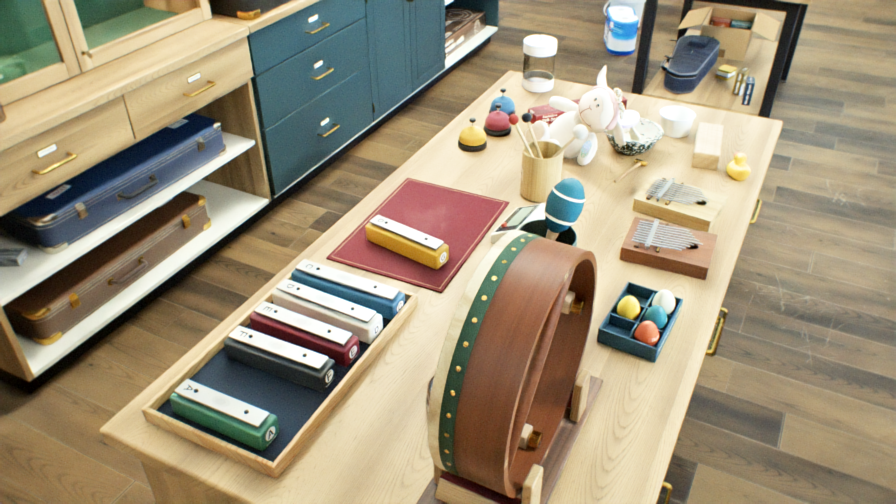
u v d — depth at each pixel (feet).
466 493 3.478
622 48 15.555
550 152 5.882
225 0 9.133
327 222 10.581
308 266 4.862
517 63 15.374
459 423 3.023
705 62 12.611
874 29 16.774
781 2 10.809
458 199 5.864
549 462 3.749
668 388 4.227
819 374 8.111
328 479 3.735
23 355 7.529
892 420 7.591
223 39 8.684
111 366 8.263
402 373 4.331
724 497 6.849
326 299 4.586
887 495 6.874
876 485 6.960
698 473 7.062
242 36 8.953
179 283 9.459
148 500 6.856
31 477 7.079
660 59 15.489
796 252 9.935
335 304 4.546
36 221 7.572
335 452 3.871
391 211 5.726
